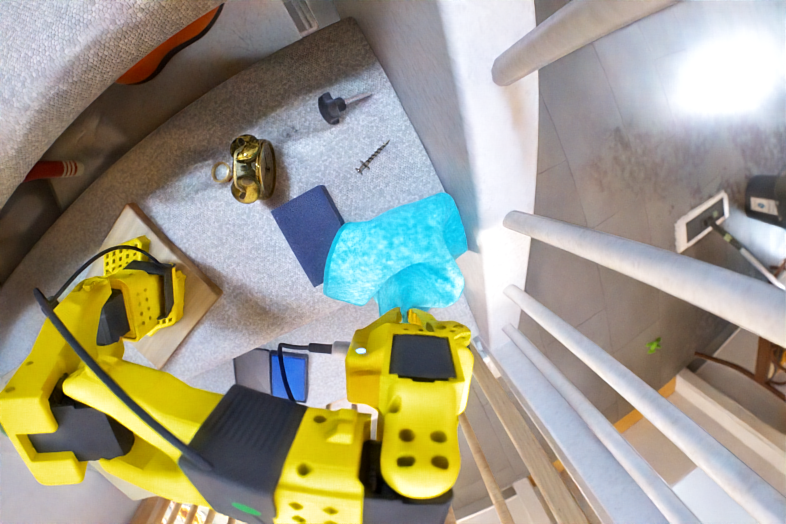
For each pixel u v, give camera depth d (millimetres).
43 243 275
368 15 223
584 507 1013
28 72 88
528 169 224
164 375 94
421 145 298
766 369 707
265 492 63
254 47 359
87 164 366
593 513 962
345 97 280
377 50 262
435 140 254
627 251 125
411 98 252
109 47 107
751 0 745
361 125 288
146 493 449
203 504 87
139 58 132
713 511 631
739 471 75
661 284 104
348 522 71
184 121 268
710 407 961
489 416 1094
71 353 102
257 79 267
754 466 635
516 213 244
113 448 89
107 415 87
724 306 72
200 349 328
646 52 807
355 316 535
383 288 305
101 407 78
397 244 247
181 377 340
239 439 75
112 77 128
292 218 266
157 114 365
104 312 165
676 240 1001
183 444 63
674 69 828
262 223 301
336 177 298
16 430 61
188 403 88
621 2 61
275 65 265
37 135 116
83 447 81
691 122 886
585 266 977
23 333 298
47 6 79
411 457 79
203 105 267
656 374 1176
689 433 110
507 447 1156
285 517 72
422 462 76
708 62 826
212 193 289
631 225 960
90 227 280
